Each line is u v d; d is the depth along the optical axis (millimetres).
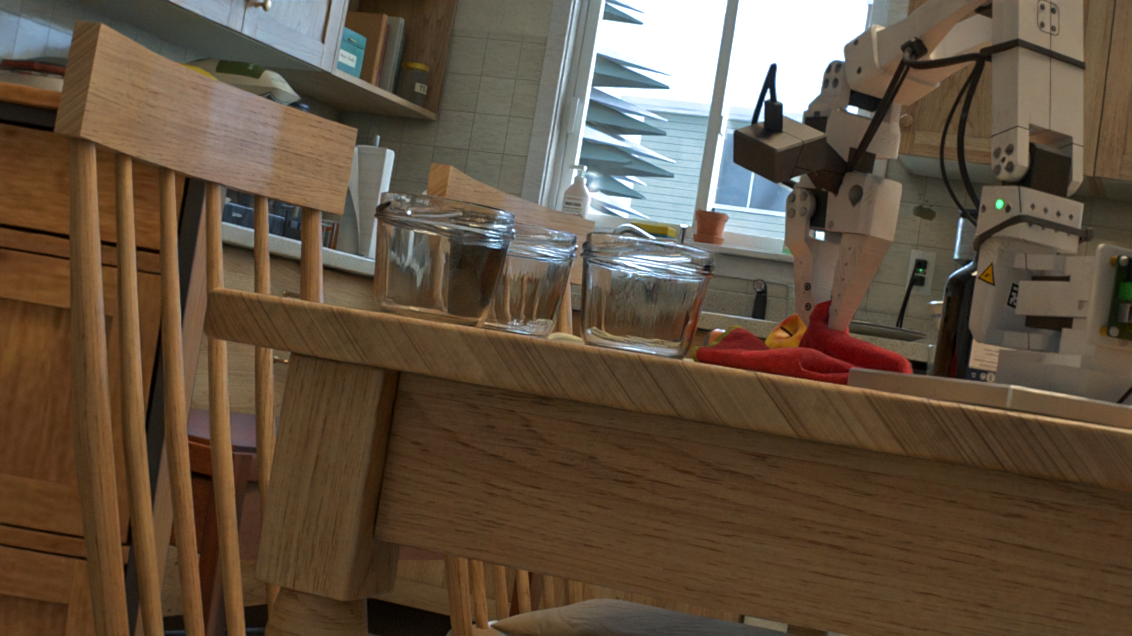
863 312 4385
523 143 4770
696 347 1022
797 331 1601
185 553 1286
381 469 937
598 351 835
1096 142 3931
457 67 4863
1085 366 854
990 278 932
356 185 4202
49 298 1499
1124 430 749
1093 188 4096
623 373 829
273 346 897
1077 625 805
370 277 4072
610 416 896
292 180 1480
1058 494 815
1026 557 817
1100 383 851
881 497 844
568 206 4685
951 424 773
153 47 4074
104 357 1171
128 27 3968
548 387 841
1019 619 815
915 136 4080
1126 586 799
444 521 923
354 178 4200
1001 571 821
